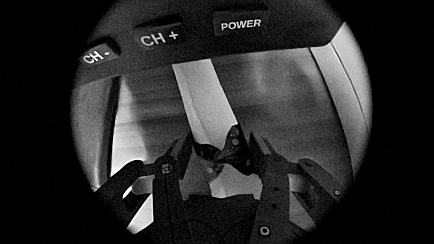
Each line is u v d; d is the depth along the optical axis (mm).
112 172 151
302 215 122
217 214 50
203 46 76
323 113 157
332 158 139
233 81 181
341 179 130
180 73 138
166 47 73
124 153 159
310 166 74
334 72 144
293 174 76
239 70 186
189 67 139
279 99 168
